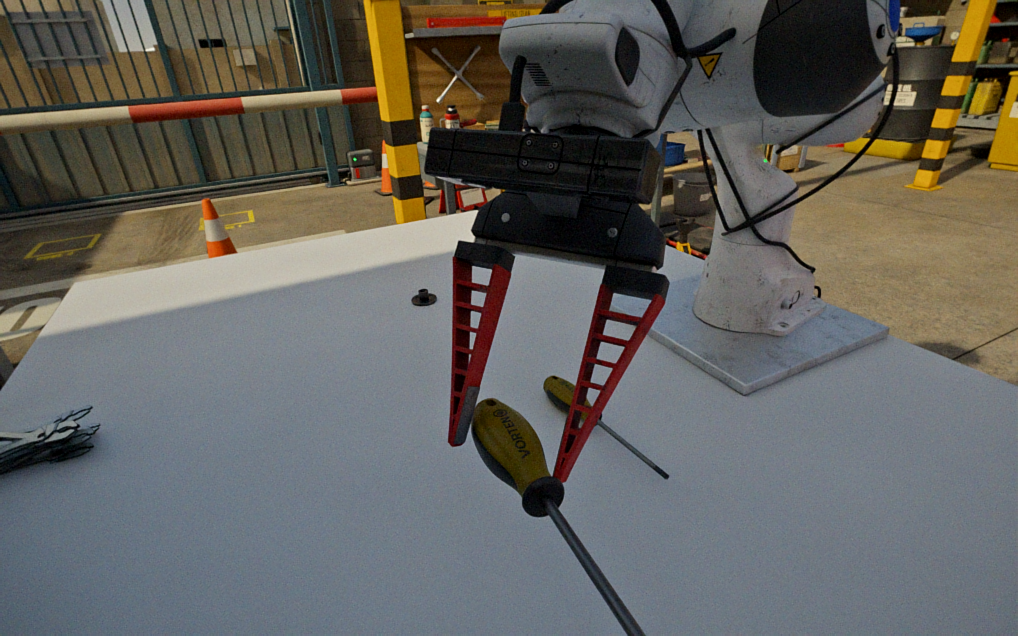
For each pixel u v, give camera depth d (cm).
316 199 513.3
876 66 30.7
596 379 75.9
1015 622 42.1
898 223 362.5
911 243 327.6
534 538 51.7
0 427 72.8
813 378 73.4
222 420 71.7
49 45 440.8
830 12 28.9
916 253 312.6
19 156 458.9
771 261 78.3
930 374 72.8
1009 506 52.3
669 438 63.8
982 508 52.2
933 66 511.1
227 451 65.8
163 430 70.3
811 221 375.9
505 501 56.2
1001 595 44.2
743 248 78.2
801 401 68.9
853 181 470.1
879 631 42.1
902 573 46.4
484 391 74.6
